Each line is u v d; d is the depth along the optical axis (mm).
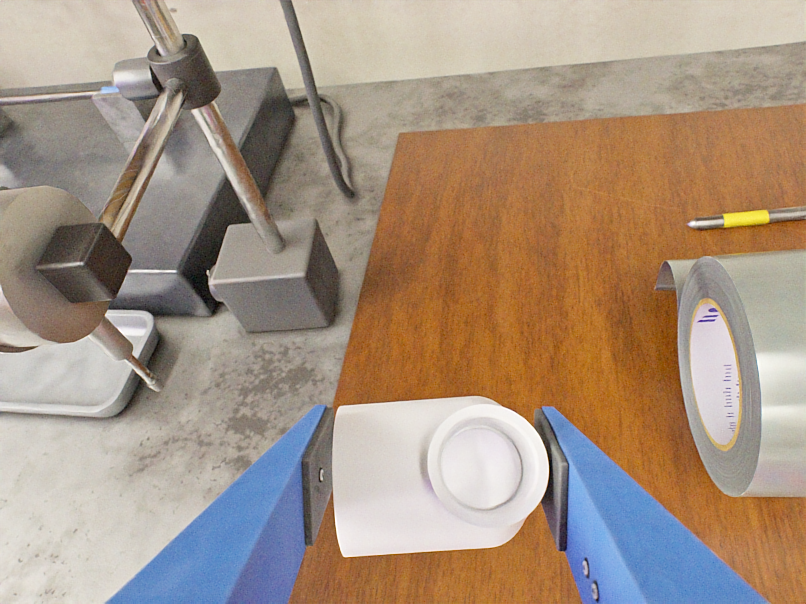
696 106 450
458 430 155
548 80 506
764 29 480
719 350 288
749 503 275
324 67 565
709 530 271
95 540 327
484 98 507
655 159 421
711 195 392
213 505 112
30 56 608
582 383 327
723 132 425
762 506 274
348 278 410
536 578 272
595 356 335
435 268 398
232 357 387
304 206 466
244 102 480
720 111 439
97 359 406
